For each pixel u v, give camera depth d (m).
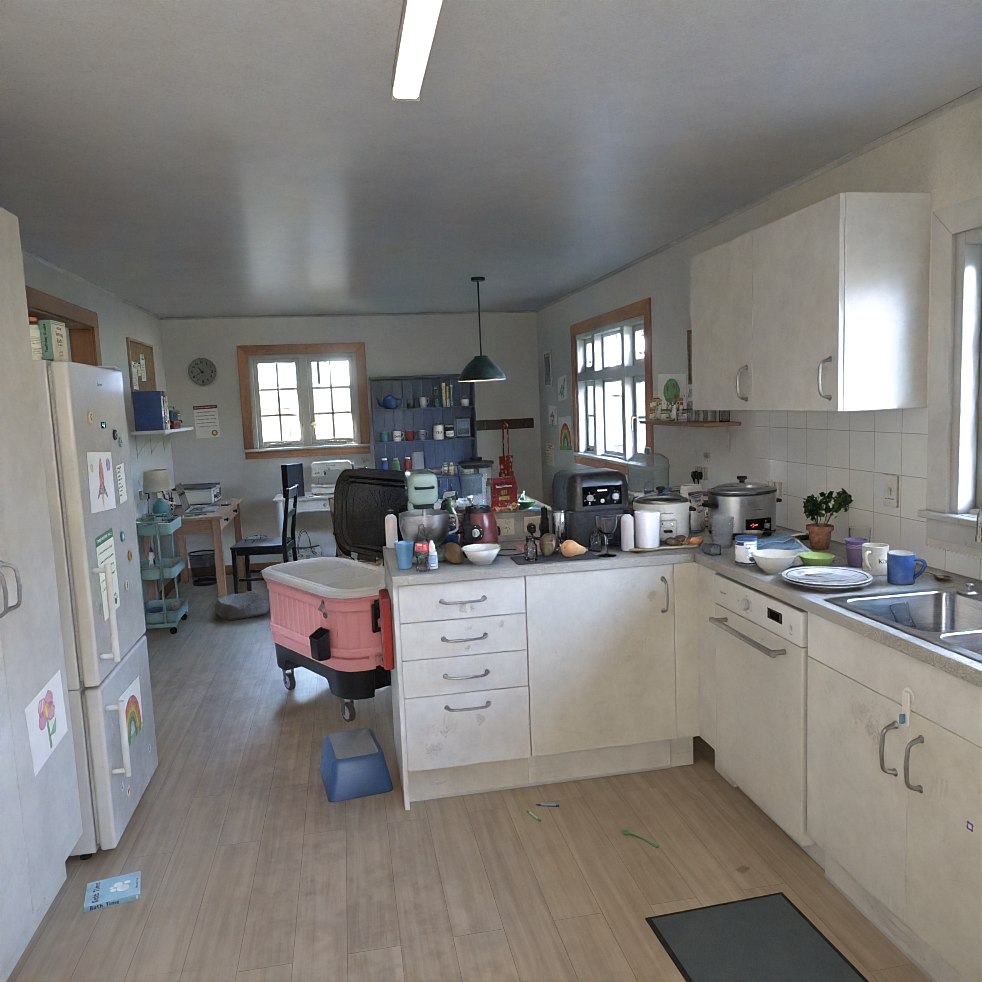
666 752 3.323
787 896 2.457
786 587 2.548
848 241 2.614
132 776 3.059
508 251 4.753
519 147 2.806
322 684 4.510
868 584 2.544
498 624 3.061
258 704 4.243
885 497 2.945
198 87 2.178
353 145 2.713
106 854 2.847
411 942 2.316
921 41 2.071
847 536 3.199
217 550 6.241
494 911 2.442
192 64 2.033
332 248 4.451
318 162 2.884
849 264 2.623
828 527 3.094
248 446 7.559
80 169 2.854
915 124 2.695
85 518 2.698
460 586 3.017
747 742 2.841
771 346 3.057
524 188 3.352
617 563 3.104
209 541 7.601
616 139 2.761
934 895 1.963
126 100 2.247
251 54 1.989
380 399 7.733
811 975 2.111
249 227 3.861
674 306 4.713
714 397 3.549
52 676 2.522
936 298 2.634
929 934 1.989
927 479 2.726
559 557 3.153
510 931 2.347
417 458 7.734
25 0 1.690
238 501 7.196
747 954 2.200
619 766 3.290
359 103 2.339
